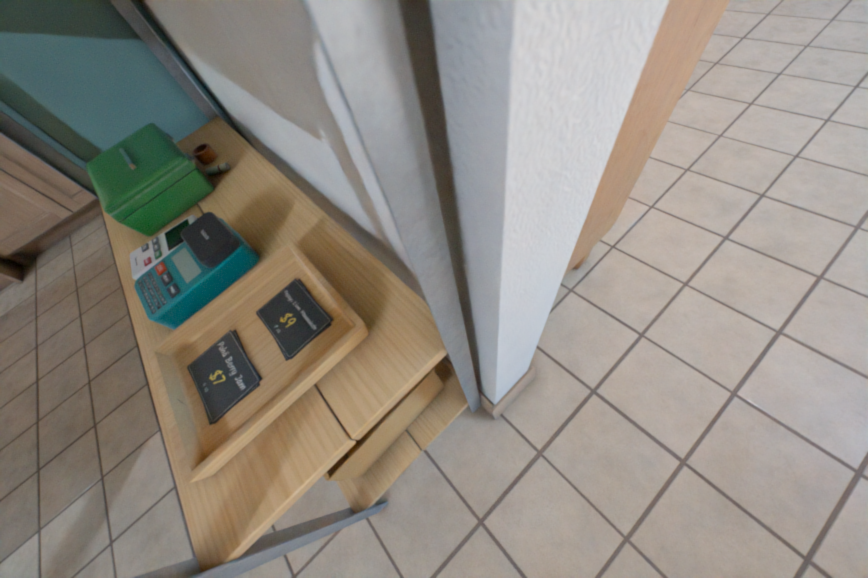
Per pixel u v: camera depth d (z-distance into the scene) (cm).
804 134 95.7
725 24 131.0
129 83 68.1
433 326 35.7
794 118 99.5
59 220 158.1
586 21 11.6
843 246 77.4
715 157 99.0
